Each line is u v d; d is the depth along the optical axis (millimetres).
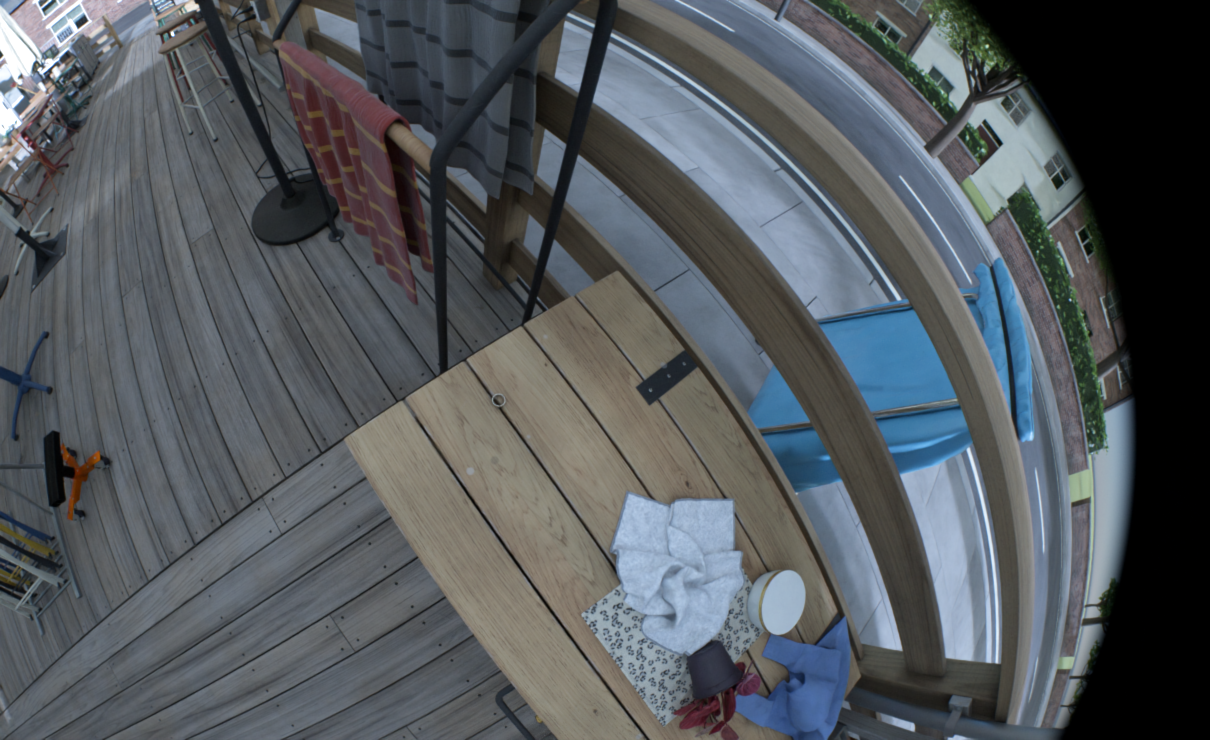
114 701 951
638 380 653
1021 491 163
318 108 631
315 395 1257
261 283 1354
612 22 306
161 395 1247
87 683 951
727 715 444
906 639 423
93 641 1006
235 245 1400
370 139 505
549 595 574
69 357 1287
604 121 537
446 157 432
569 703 534
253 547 1142
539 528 596
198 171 1533
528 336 666
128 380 1258
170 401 1242
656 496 610
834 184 259
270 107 1658
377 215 749
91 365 1272
